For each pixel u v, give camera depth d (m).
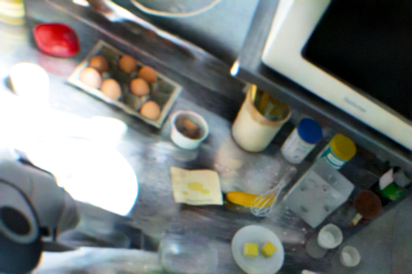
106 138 0.988
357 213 1.360
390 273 1.343
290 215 1.206
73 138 0.854
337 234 1.224
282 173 1.247
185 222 1.021
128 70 1.042
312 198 1.139
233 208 1.110
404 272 1.424
